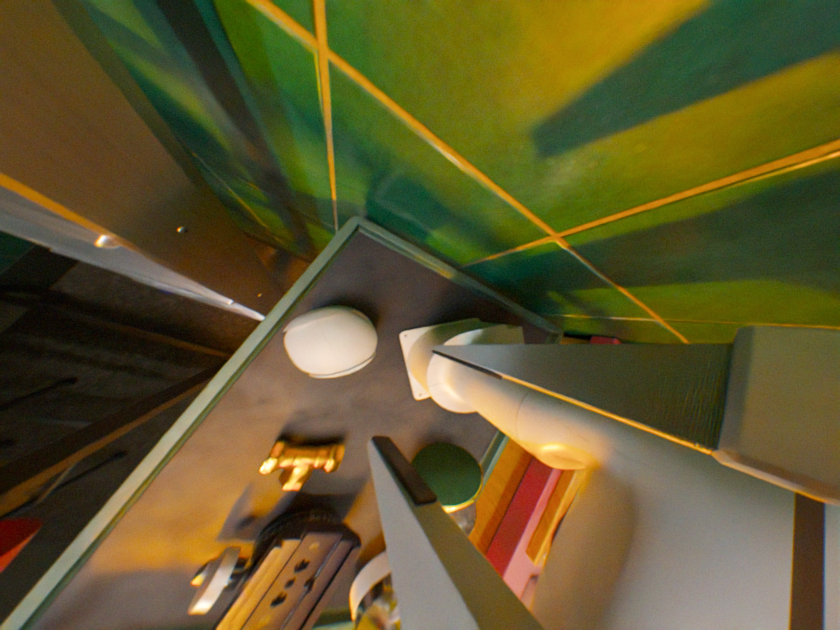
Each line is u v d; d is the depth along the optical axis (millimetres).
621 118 89
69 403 686
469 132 118
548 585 85
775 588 53
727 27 61
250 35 112
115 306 715
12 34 62
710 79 71
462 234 223
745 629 52
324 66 115
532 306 359
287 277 896
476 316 326
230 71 138
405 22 85
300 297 235
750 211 103
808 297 138
